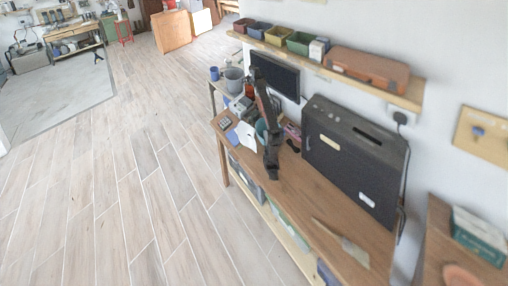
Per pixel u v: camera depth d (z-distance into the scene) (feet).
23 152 6.948
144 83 10.162
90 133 7.387
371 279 2.166
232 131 4.217
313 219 2.675
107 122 7.822
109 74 11.562
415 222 2.751
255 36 3.914
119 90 9.850
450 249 2.044
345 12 2.829
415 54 2.296
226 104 6.477
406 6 2.256
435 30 2.108
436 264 1.964
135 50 14.545
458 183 2.264
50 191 5.527
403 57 2.398
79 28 14.588
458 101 2.097
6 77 12.292
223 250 3.962
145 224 4.531
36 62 13.573
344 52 2.744
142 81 10.369
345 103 3.180
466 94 2.035
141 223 4.559
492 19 1.784
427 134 2.390
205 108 7.858
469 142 2.072
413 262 2.911
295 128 4.027
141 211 4.786
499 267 1.878
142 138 6.858
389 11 2.399
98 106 8.857
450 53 2.058
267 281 3.515
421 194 2.603
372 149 2.473
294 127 4.045
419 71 2.304
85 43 15.110
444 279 1.838
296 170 3.333
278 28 3.910
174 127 7.140
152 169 5.751
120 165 6.002
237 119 4.546
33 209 5.141
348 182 2.805
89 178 5.739
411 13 2.235
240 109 4.546
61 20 14.951
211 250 3.984
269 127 2.788
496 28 1.778
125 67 12.150
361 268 2.248
